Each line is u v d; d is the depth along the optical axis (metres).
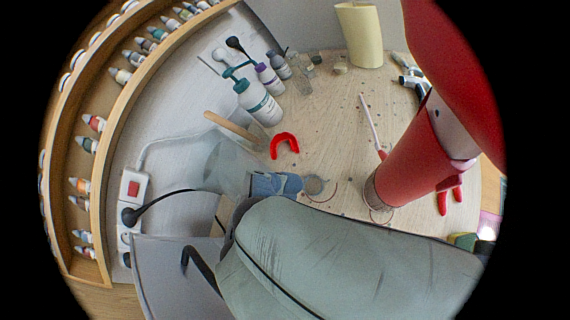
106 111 0.098
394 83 0.175
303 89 0.308
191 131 0.275
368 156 0.187
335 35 0.242
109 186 0.132
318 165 0.233
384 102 0.186
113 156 0.134
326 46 0.299
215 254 0.125
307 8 0.178
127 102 0.103
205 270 0.068
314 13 0.189
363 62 0.210
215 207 0.377
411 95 0.149
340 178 0.205
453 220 0.062
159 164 0.228
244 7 0.225
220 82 0.295
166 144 0.233
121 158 0.152
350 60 0.244
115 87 0.096
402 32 0.098
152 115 0.190
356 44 0.174
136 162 0.183
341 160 0.212
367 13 0.084
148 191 0.213
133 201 0.160
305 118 0.277
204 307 0.052
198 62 0.227
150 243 0.081
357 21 0.114
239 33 0.270
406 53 0.149
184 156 0.275
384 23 0.112
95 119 0.068
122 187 0.139
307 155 0.250
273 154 0.289
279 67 0.310
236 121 0.374
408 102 0.153
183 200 0.290
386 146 0.172
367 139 0.194
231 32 0.242
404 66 0.150
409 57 0.145
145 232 0.206
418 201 0.119
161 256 0.076
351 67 0.246
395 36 0.127
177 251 0.096
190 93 0.244
